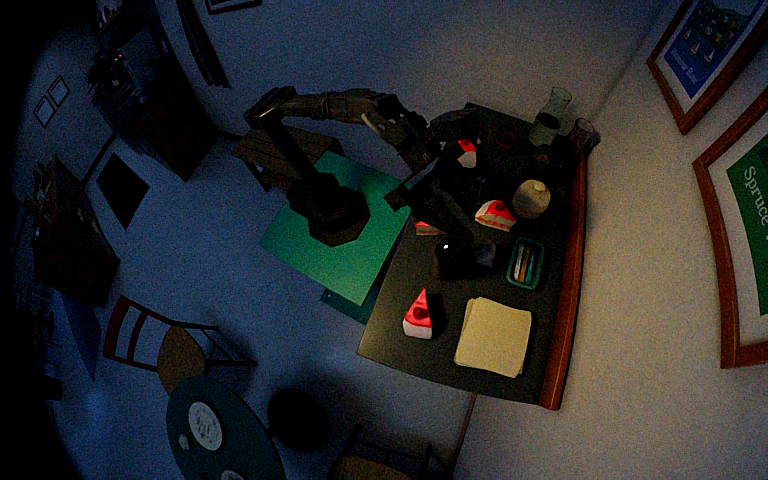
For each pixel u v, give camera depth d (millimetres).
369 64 934
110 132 1221
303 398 1068
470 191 392
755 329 154
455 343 577
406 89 1019
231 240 1379
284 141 491
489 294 646
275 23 758
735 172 235
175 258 1179
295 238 710
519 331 578
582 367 487
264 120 365
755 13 151
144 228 1154
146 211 1218
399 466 1013
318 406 1073
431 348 562
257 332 1178
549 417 510
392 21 747
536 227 760
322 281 672
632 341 374
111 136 1265
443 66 886
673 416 217
